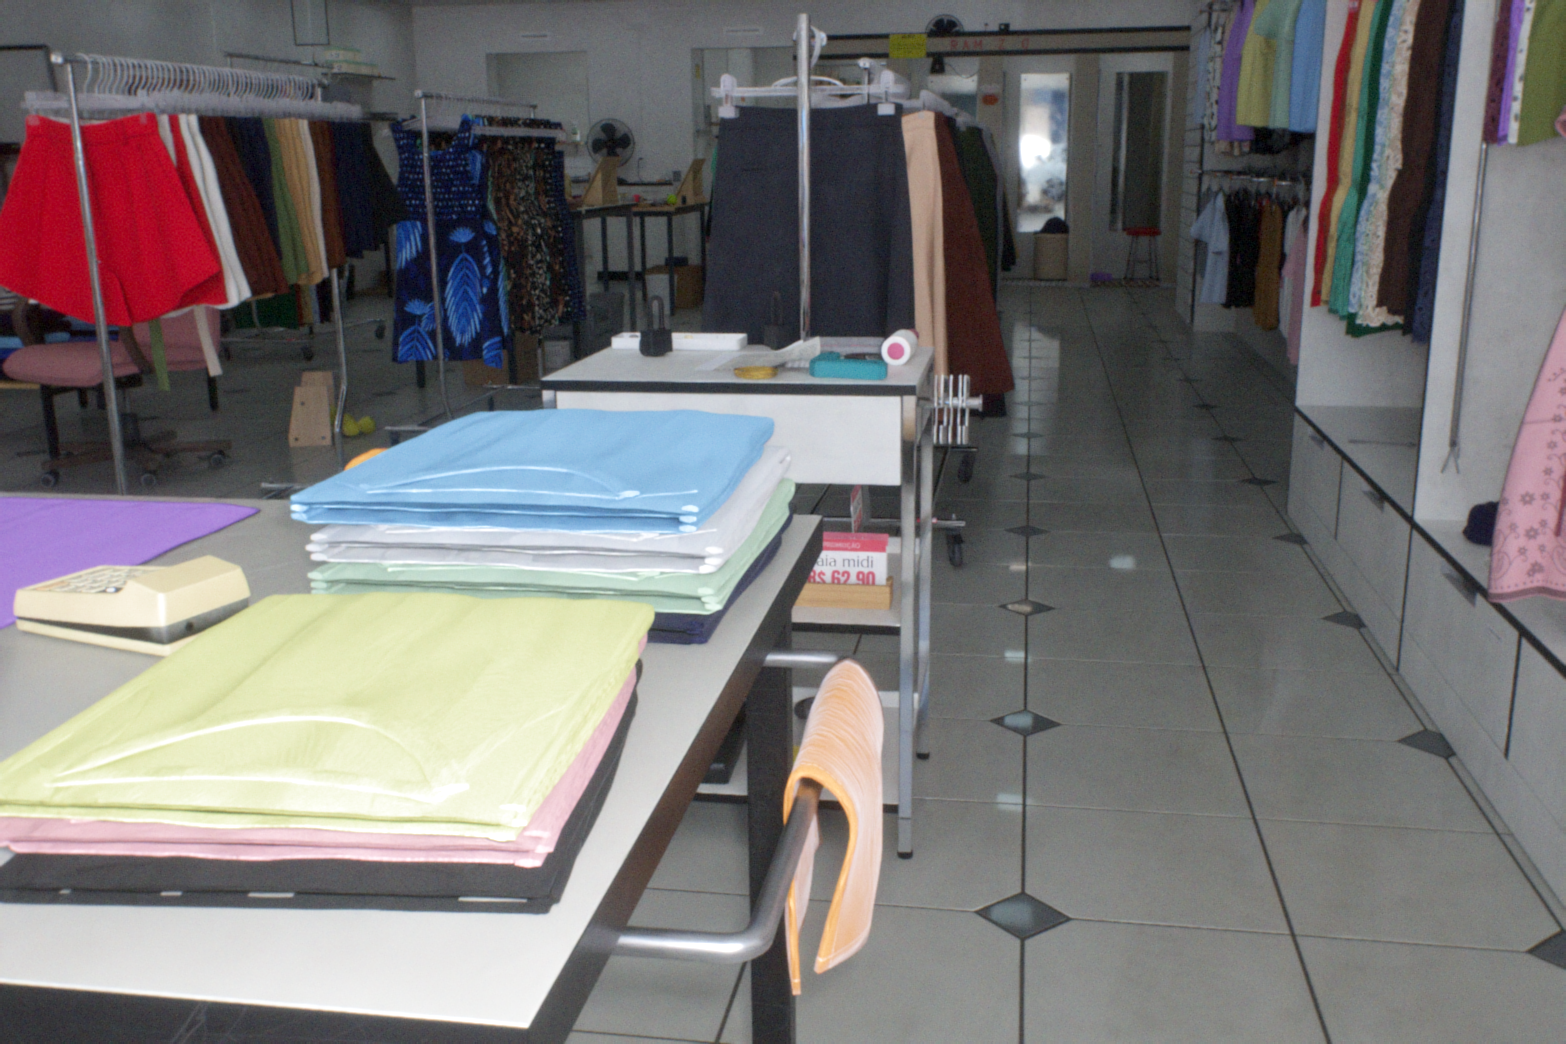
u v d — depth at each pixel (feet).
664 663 2.868
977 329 13.506
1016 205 44.268
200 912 1.942
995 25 43.106
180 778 1.955
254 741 2.078
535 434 3.573
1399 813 8.520
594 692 2.258
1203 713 10.059
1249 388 23.625
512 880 1.926
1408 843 8.152
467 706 2.217
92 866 1.966
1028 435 19.957
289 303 27.983
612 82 45.348
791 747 4.095
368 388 24.740
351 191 13.973
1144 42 39.369
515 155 19.046
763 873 4.122
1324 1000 6.664
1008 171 44.062
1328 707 10.141
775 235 8.940
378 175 14.535
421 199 17.896
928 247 13.050
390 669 2.375
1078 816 8.526
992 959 7.031
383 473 3.204
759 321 9.132
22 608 3.072
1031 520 15.366
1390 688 10.482
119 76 31.293
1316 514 13.915
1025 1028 6.475
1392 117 11.897
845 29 43.827
